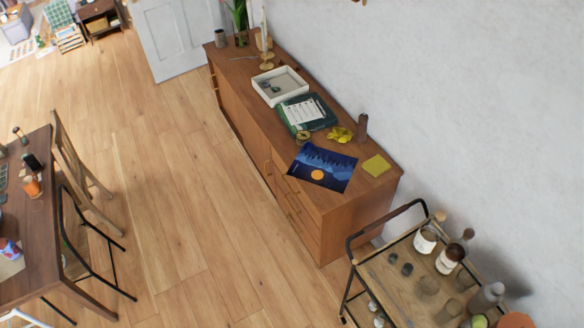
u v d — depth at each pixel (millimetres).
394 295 1248
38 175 1722
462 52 1002
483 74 964
